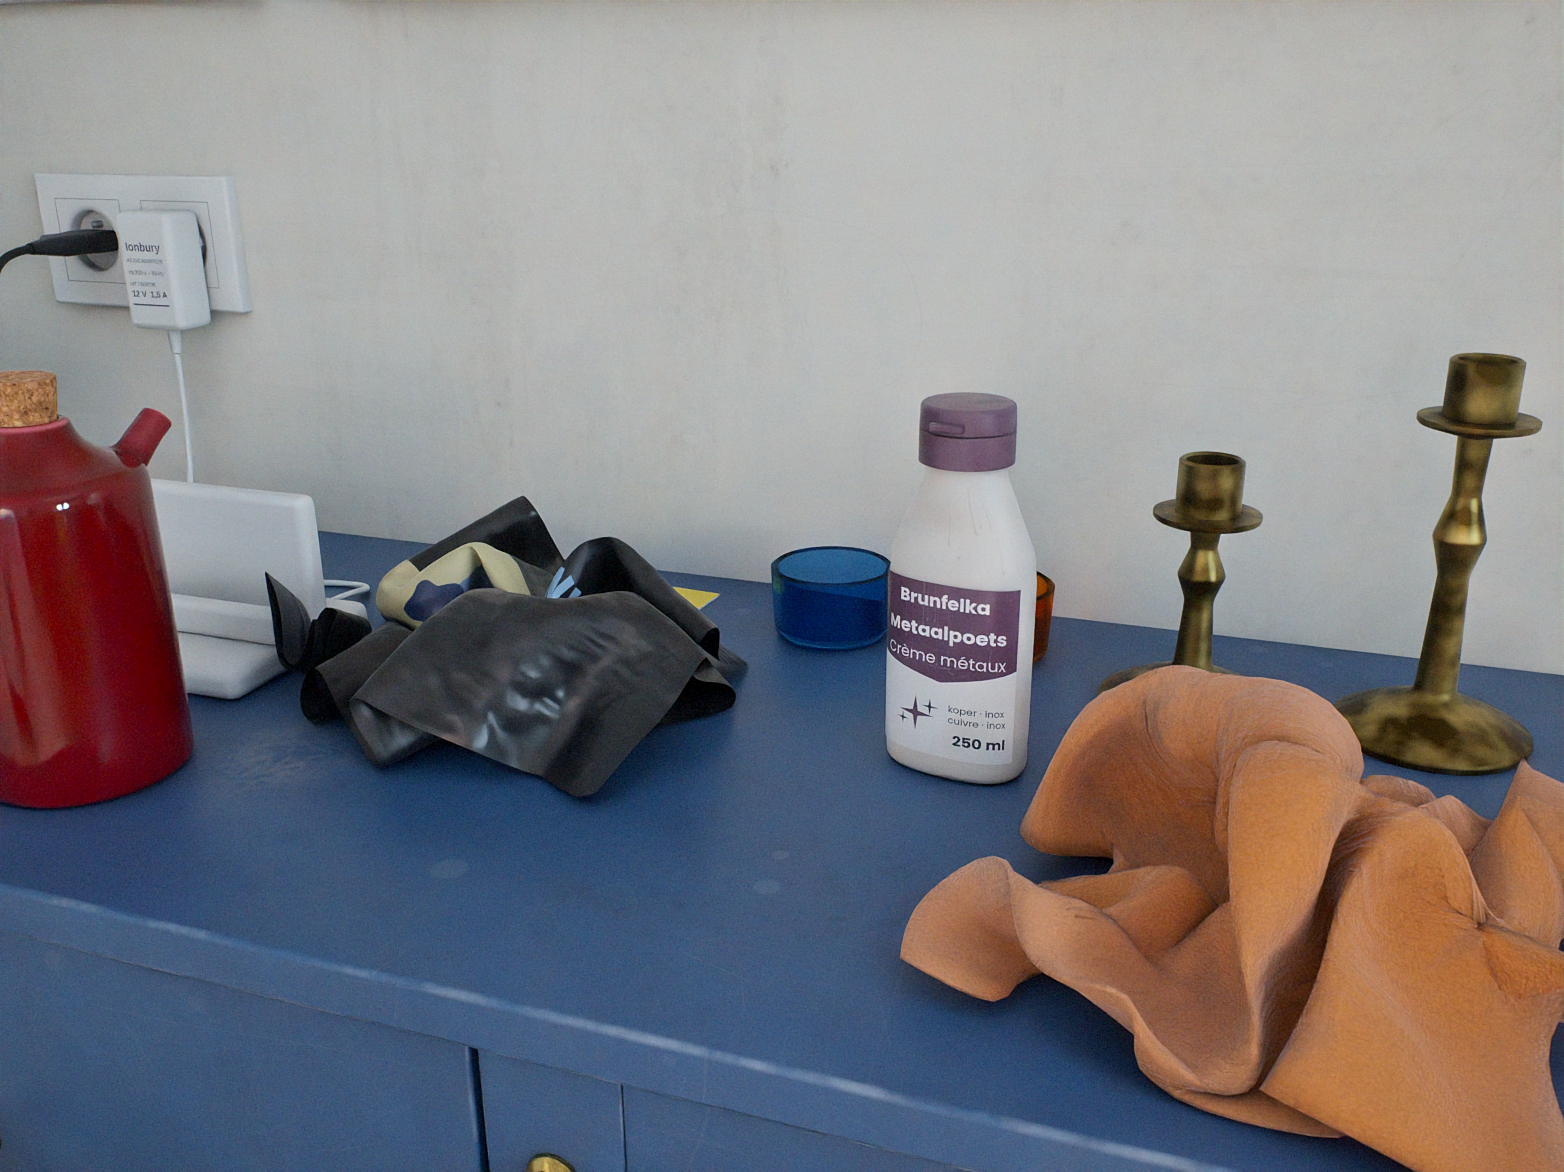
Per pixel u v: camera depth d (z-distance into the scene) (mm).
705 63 765
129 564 576
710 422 832
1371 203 676
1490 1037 424
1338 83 665
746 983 471
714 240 795
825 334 791
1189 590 651
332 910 514
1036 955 434
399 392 900
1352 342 698
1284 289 701
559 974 476
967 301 757
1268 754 435
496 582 678
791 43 746
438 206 849
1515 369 577
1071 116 710
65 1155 592
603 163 804
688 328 818
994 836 561
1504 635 718
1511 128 647
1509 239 661
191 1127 557
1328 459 720
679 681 602
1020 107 717
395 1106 512
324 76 847
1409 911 434
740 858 547
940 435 559
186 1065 546
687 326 818
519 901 519
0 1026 579
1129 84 696
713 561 861
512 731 602
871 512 815
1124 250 722
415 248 863
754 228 785
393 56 827
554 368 856
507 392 873
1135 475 756
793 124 759
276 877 536
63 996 558
